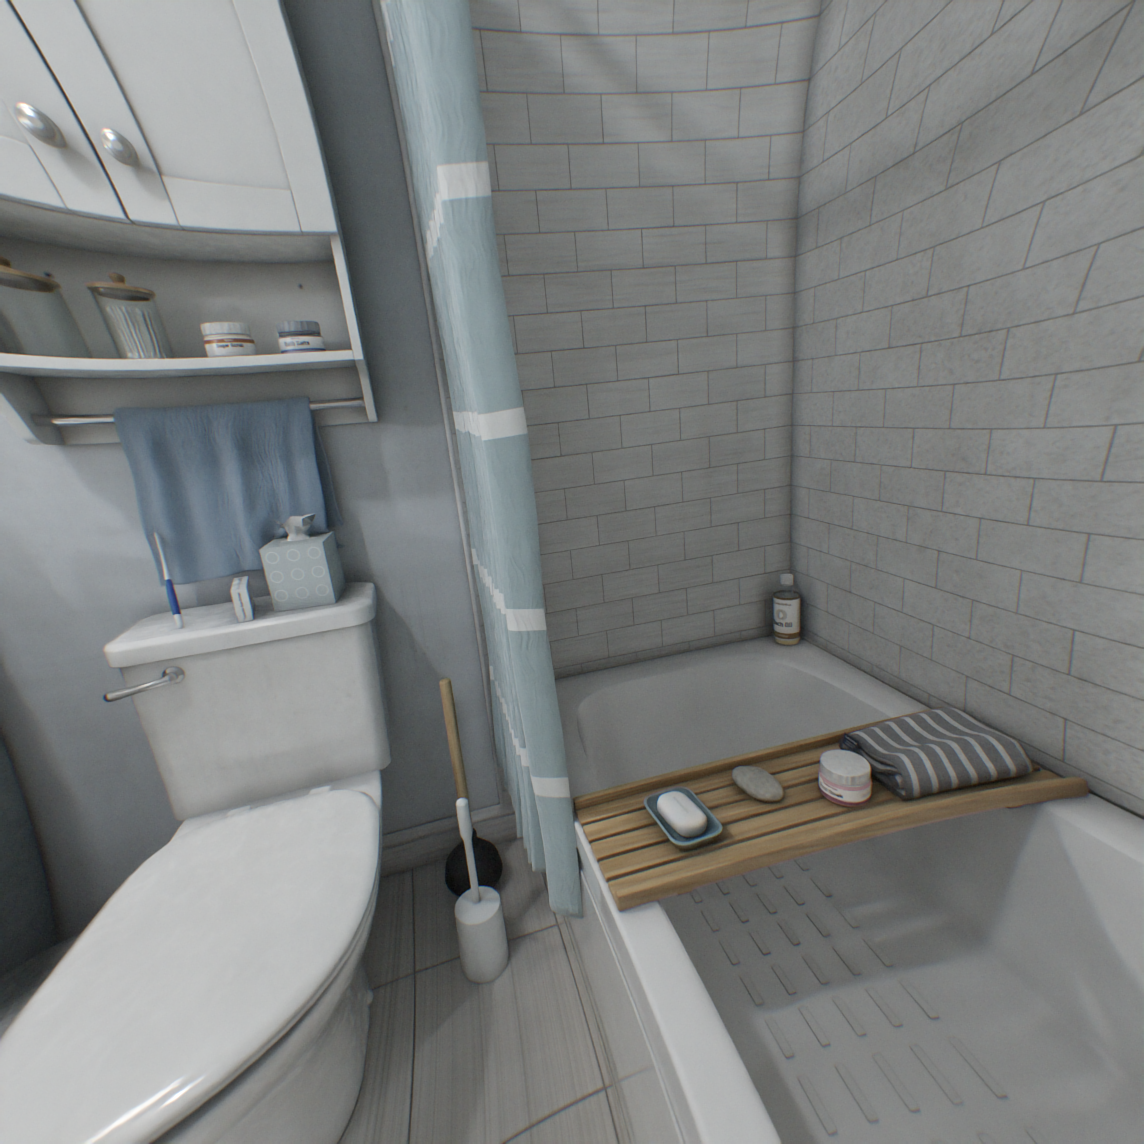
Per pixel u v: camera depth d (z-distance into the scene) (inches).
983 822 43.12
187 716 45.09
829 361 54.49
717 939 46.22
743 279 55.98
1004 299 39.87
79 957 35.40
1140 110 35.58
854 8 49.76
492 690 57.96
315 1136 40.93
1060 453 38.00
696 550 61.42
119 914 37.22
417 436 52.14
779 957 44.68
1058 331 37.55
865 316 49.90
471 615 57.23
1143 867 36.38
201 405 45.60
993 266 40.35
